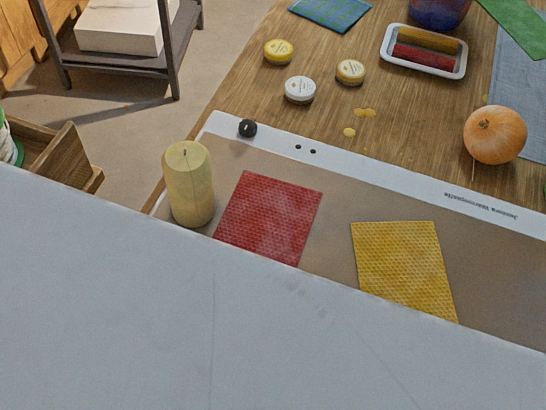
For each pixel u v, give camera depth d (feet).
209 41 6.957
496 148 2.130
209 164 1.664
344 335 0.712
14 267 0.748
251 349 0.696
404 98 2.518
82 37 5.874
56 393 0.649
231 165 2.053
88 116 6.105
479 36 2.838
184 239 0.788
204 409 0.648
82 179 1.799
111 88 6.385
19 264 0.752
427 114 2.464
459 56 2.668
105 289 0.736
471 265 1.840
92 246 0.774
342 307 0.735
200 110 6.219
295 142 2.151
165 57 6.018
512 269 1.836
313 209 1.945
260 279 0.756
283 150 2.124
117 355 0.683
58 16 6.529
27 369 0.665
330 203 1.969
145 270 0.756
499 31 2.870
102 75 6.515
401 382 0.677
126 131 5.990
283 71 2.590
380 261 1.830
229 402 0.655
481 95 2.560
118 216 0.806
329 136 2.356
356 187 2.016
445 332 0.719
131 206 5.407
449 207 1.996
